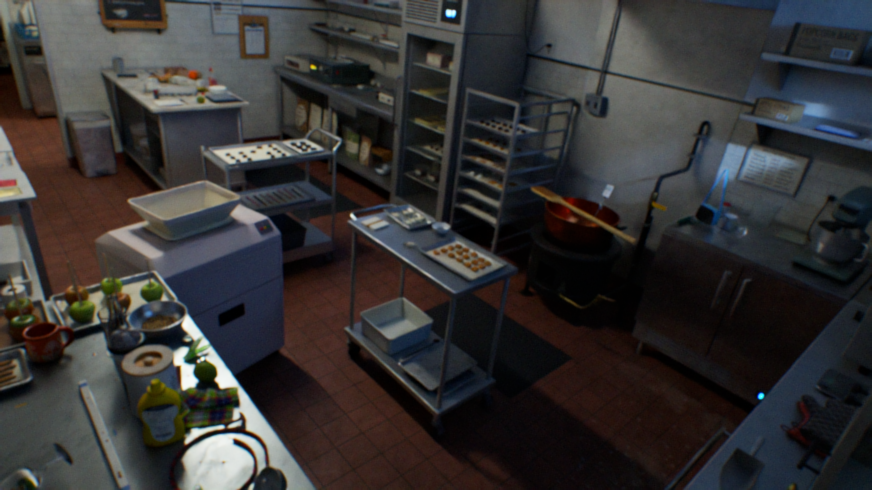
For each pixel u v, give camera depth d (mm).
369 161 5314
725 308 2802
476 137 4081
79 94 4870
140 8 4908
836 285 2491
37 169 4960
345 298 3576
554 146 4213
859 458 1367
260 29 5683
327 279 3767
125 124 5219
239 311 2621
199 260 2314
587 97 3826
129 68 5049
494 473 2426
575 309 3759
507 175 3754
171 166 4250
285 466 1329
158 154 4611
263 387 2757
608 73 3723
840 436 1411
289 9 5826
